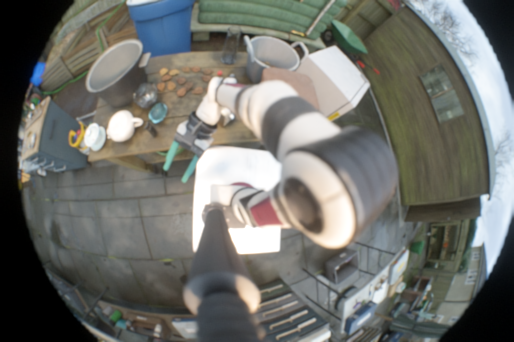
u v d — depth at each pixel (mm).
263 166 708
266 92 121
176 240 1080
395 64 1889
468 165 876
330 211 67
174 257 1030
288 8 1300
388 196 74
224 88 212
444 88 2100
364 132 88
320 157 72
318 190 71
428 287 1472
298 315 694
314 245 1490
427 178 1690
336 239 71
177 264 1021
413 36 1247
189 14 830
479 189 609
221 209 424
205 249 115
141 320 415
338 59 960
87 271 478
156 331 386
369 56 2377
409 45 1427
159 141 520
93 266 570
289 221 137
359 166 68
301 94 535
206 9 1120
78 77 776
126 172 1034
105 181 920
